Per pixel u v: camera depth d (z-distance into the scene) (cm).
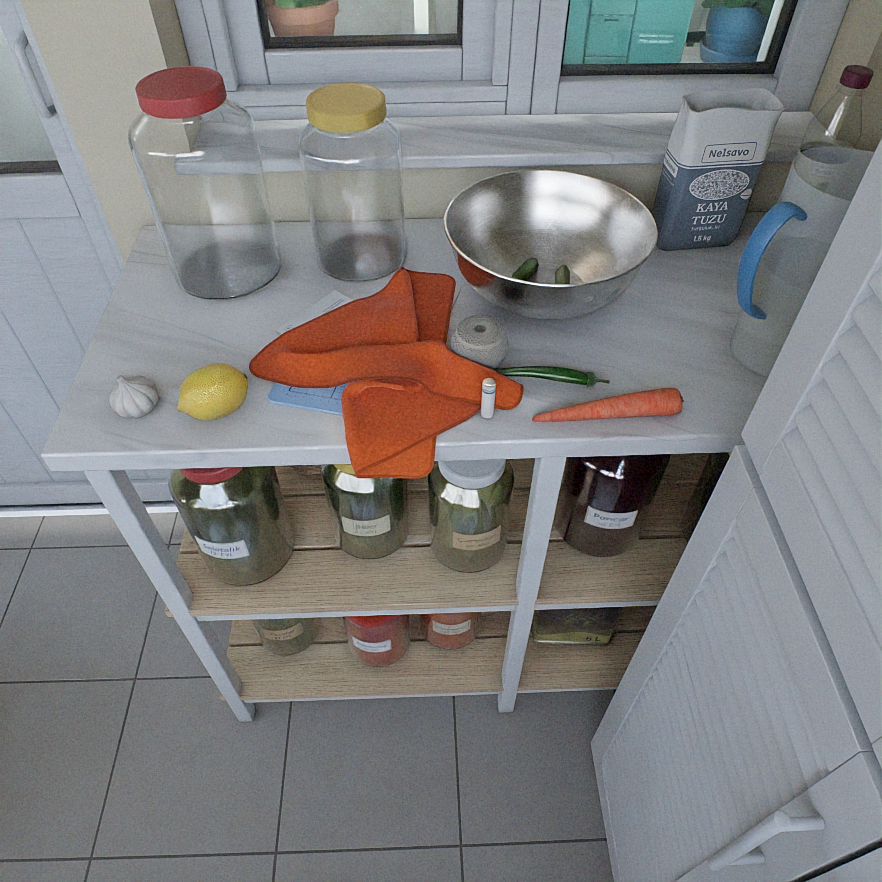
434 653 135.6
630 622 139.7
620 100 101.5
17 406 149.9
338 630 138.8
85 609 156.2
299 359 80.5
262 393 79.6
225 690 127.4
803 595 54.7
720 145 86.3
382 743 137.0
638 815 101.2
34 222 117.3
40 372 142.8
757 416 60.5
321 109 78.8
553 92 100.3
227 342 85.4
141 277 94.3
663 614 86.4
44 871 122.3
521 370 79.1
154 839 125.8
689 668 78.9
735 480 65.2
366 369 79.1
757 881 62.5
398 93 99.6
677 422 76.4
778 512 57.3
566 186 93.7
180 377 81.4
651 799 94.0
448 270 95.0
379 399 78.1
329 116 77.8
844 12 93.4
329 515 115.8
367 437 74.5
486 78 101.0
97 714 140.7
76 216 115.3
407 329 84.6
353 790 131.3
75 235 119.5
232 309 89.7
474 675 132.7
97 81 87.8
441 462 95.1
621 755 109.3
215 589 106.8
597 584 107.2
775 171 100.5
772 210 66.9
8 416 152.0
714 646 72.0
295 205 102.0
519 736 137.8
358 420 75.4
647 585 107.0
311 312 88.4
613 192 90.7
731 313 88.8
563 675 132.6
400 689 131.0
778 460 57.1
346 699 142.8
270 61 98.1
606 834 118.2
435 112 101.9
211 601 105.5
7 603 157.1
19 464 164.3
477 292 85.2
